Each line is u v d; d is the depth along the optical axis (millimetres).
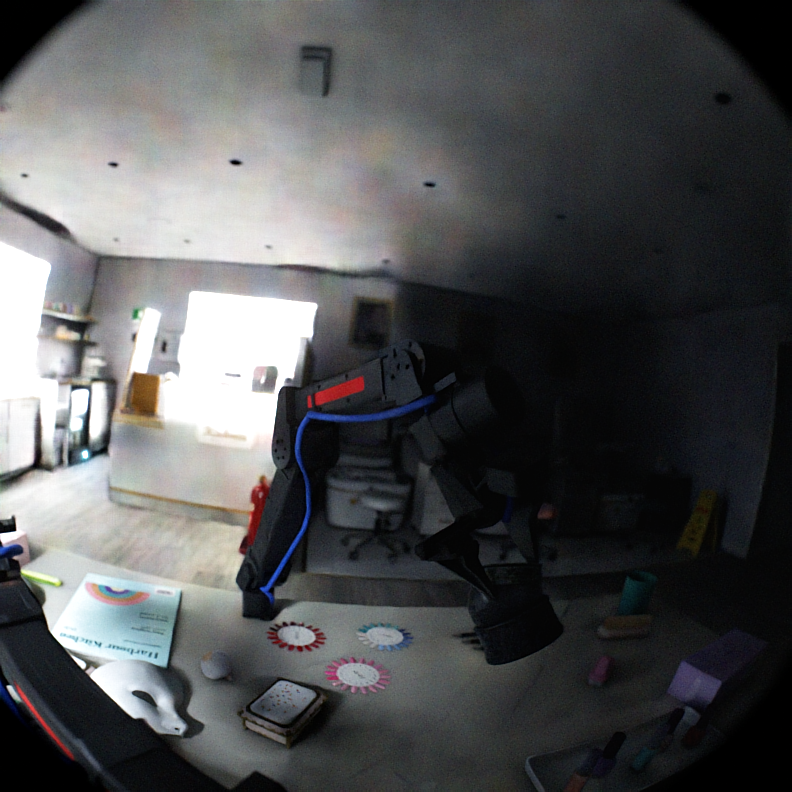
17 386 3344
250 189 2835
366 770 380
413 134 1969
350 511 3616
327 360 5280
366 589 2548
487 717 501
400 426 4388
